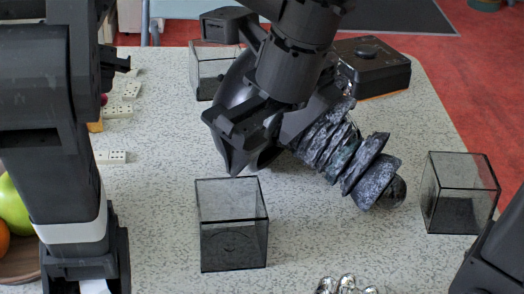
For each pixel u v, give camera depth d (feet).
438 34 10.061
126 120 3.165
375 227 2.577
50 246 1.629
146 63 3.680
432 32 10.103
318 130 2.534
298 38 1.714
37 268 2.246
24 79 1.039
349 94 3.411
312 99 2.093
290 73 1.789
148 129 3.106
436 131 3.201
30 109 1.064
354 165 2.517
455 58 9.380
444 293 2.281
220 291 2.257
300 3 1.654
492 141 7.528
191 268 2.345
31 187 1.335
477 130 7.721
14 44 1.048
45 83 1.046
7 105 1.052
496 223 1.731
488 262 1.725
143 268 2.332
